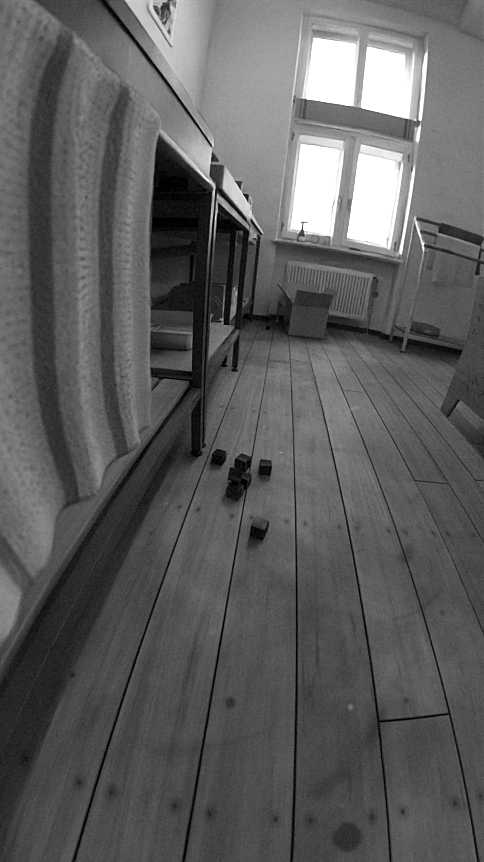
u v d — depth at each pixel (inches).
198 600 22.59
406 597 23.95
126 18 6.66
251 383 63.62
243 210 41.57
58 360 7.04
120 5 5.95
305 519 31.90
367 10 61.18
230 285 62.33
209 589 23.61
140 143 8.33
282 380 67.08
